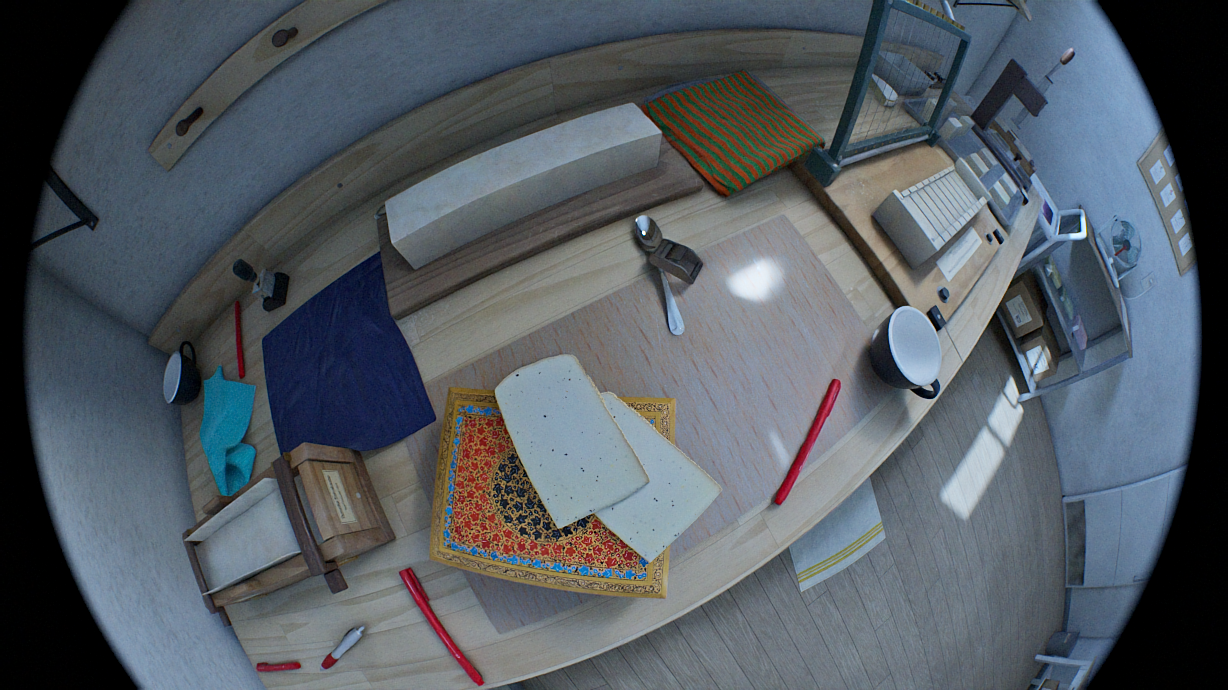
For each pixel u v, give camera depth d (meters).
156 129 0.103
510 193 0.326
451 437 0.255
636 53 0.407
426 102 0.355
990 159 0.470
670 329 0.337
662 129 0.432
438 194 0.313
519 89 0.386
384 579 0.254
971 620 0.752
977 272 0.356
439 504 0.236
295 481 0.219
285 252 0.369
